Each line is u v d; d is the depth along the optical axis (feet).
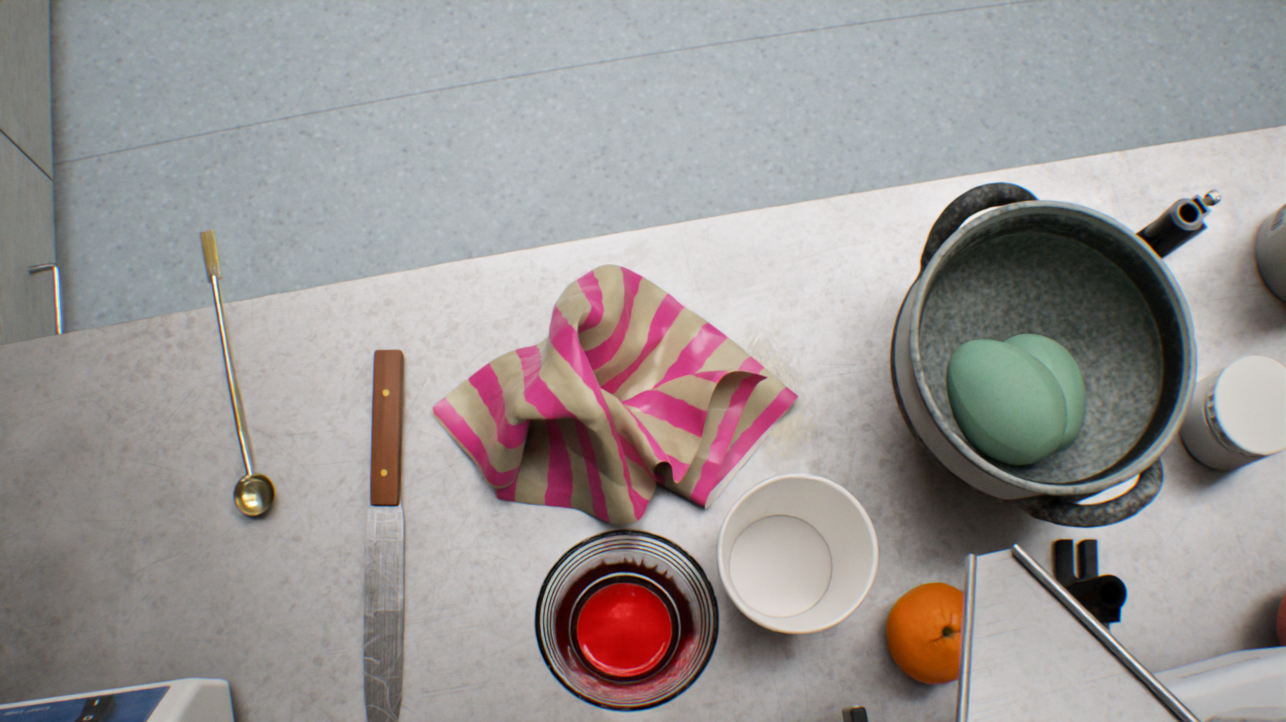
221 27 6.186
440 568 2.563
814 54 6.162
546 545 2.578
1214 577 2.564
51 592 2.536
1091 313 2.525
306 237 5.882
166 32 6.179
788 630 2.273
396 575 2.542
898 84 6.123
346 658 2.511
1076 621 2.018
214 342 2.688
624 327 2.598
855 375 2.680
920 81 6.129
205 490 2.601
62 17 6.206
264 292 5.808
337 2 6.225
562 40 6.170
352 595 2.546
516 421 2.421
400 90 6.091
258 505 2.587
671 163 5.995
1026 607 2.048
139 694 2.205
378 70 6.120
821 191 5.964
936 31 6.207
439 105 6.070
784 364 2.686
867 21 6.217
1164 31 6.233
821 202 2.786
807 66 6.143
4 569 2.547
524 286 2.728
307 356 2.682
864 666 2.515
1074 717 1.894
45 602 2.530
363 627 2.528
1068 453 2.460
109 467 2.611
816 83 6.118
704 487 2.565
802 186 5.970
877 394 2.669
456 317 2.708
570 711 2.488
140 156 5.992
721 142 6.027
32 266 5.143
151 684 2.264
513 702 2.491
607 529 2.588
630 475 2.545
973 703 1.933
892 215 2.779
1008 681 1.954
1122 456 2.397
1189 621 2.538
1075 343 2.541
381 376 2.621
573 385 2.390
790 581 2.540
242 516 2.587
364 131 6.031
